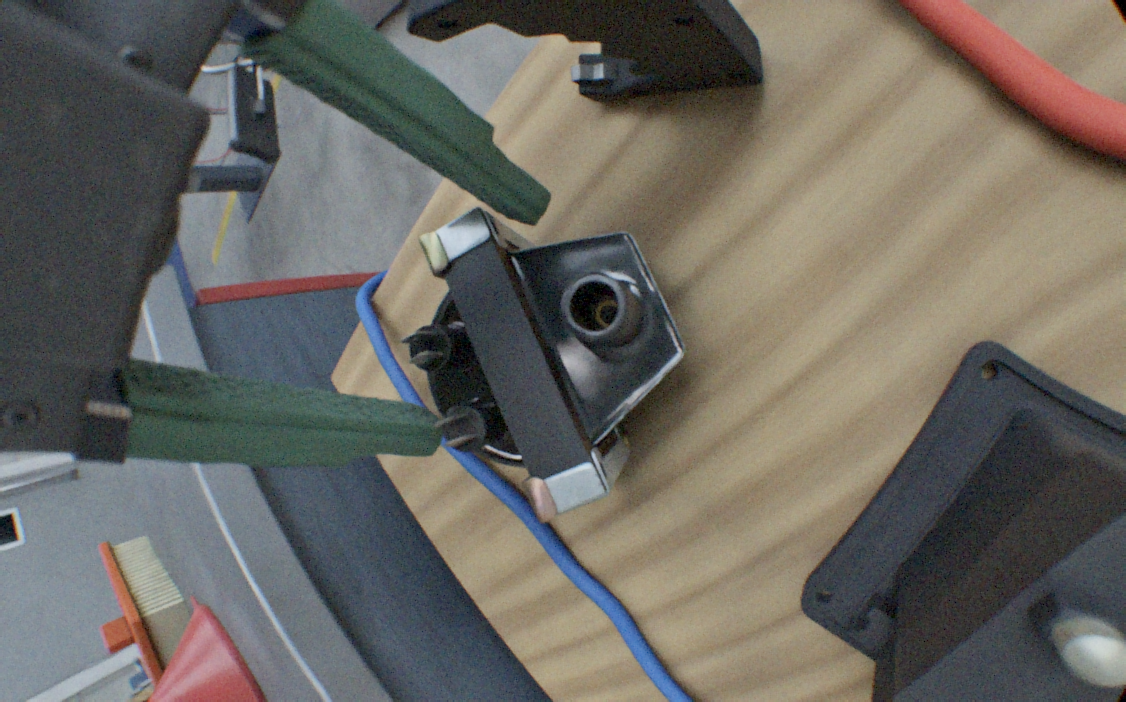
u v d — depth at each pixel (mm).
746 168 156
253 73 1164
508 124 205
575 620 228
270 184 1830
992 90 106
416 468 273
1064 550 65
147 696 1006
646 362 144
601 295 138
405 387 241
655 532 197
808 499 161
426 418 152
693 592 191
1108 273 98
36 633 1140
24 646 1109
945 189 120
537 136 198
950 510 121
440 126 106
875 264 138
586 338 116
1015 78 96
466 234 145
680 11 98
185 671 267
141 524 476
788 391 161
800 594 166
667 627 200
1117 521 59
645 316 143
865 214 137
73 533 1354
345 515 288
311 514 274
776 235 155
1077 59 95
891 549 138
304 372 336
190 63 52
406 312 257
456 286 147
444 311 159
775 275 157
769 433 166
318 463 119
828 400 153
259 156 1192
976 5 104
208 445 90
